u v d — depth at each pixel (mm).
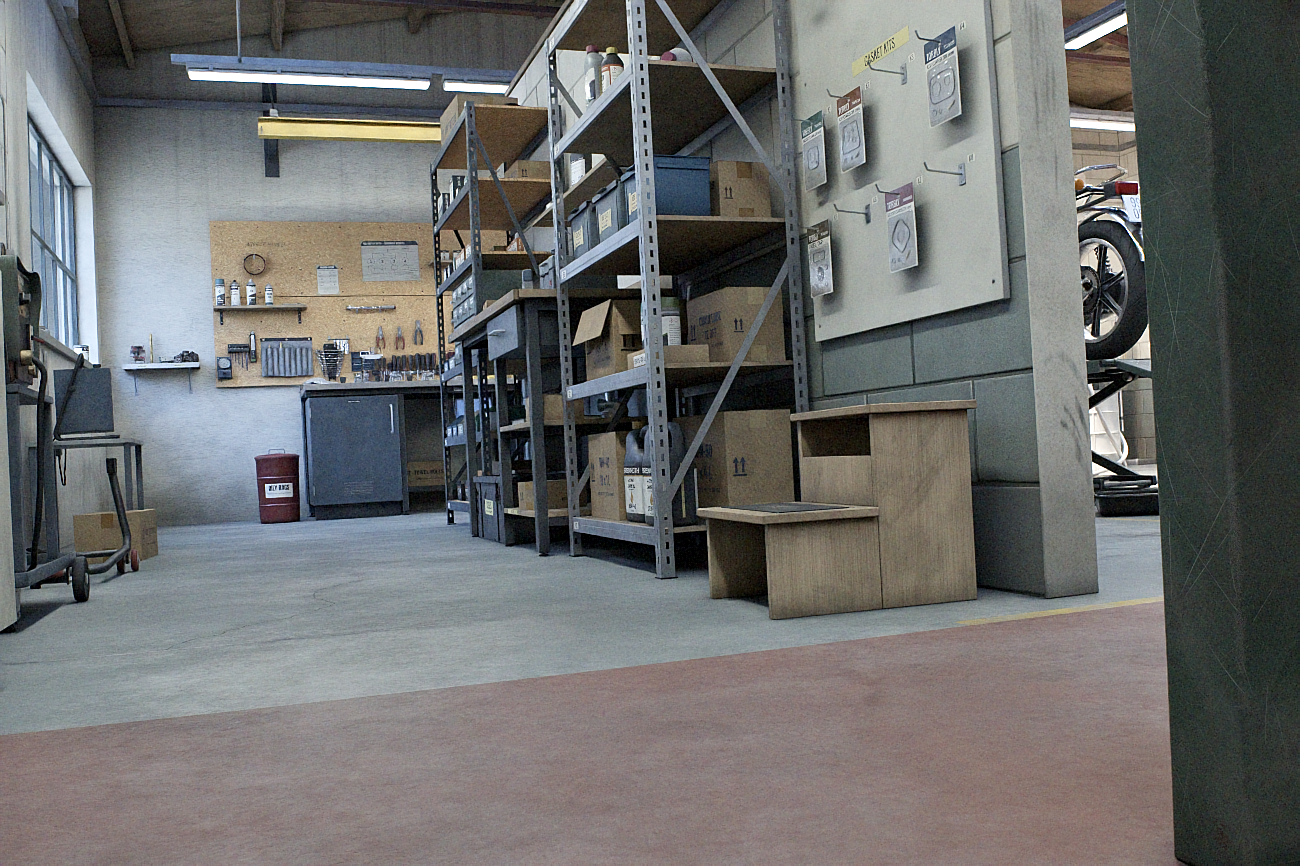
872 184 2742
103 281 7851
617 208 3326
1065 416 2250
